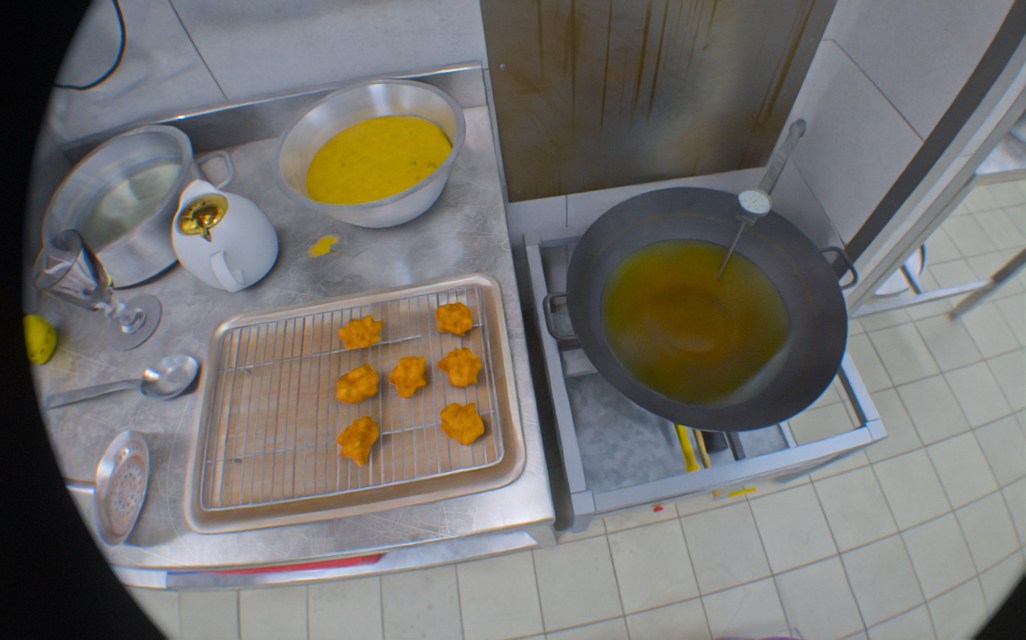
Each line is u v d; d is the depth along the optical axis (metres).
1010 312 1.578
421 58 0.786
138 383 0.534
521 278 1.412
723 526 1.222
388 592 1.127
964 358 1.482
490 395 0.546
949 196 0.817
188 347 0.578
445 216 0.700
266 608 1.086
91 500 0.458
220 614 1.064
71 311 0.603
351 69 0.774
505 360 0.551
